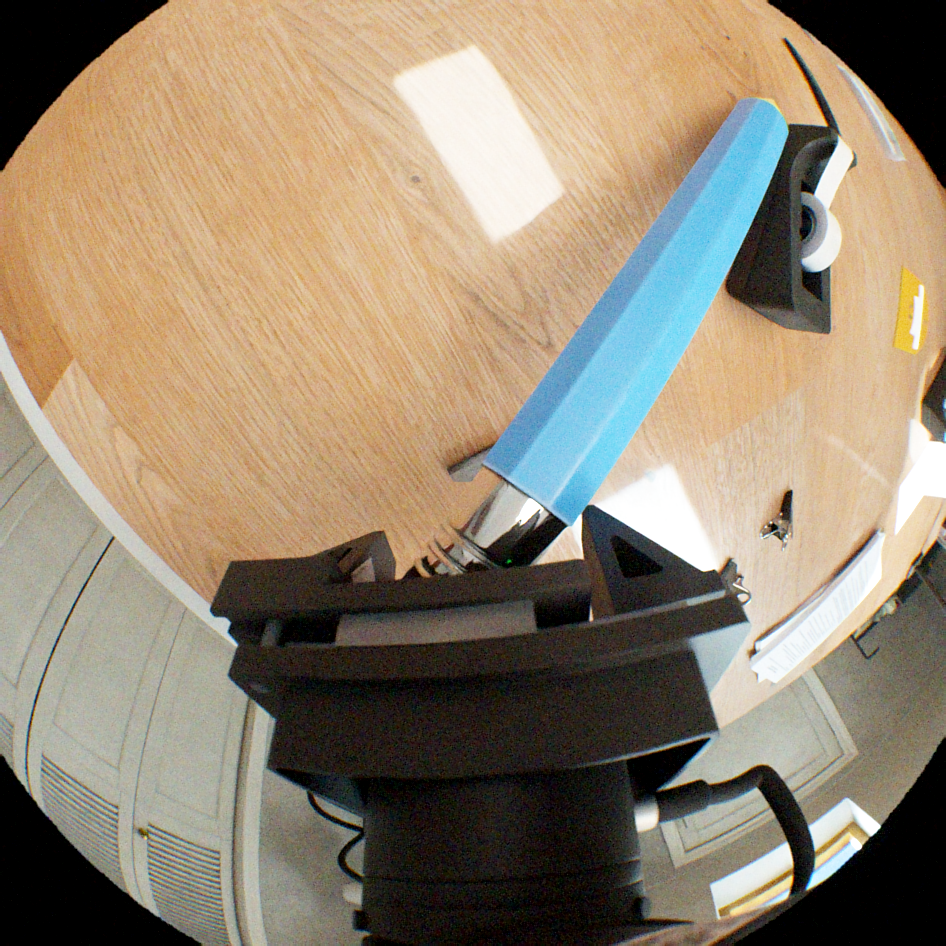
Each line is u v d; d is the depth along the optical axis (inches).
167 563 11.85
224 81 5.54
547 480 4.96
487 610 3.27
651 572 4.57
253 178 7.11
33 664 22.39
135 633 40.11
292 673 2.84
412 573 5.32
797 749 47.39
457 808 2.13
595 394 5.00
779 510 14.58
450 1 5.29
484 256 8.86
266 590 3.59
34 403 8.32
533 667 2.69
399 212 8.12
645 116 7.25
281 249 8.09
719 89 6.63
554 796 2.16
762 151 5.05
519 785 2.22
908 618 47.02
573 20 5.72
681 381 11.04
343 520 11.84
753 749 53.31
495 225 8.52
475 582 3.40
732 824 43.50
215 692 47.55
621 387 4.97
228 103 5.93
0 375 28.78
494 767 2.25
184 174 6.61
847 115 6.03
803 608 19.37
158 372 8.88
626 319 5.04
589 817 2.06
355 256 8.47
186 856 23.97
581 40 6.08
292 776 2.62
